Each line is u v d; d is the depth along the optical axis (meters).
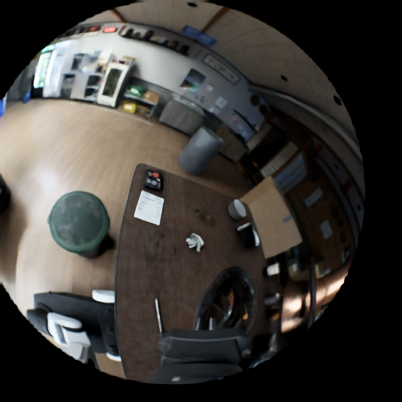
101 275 0.630
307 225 2.084
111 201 1.042
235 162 3.900
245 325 0.195
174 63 1.797
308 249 1.743
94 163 1.174
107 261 0.721
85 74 1.282
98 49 1.008
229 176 2.921
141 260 0.257
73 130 1.267
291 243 0.895
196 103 2.751
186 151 1.838
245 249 0.463
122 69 1.472
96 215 0.500
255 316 0.231
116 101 2.180
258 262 0.453
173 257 0.301
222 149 3.474
